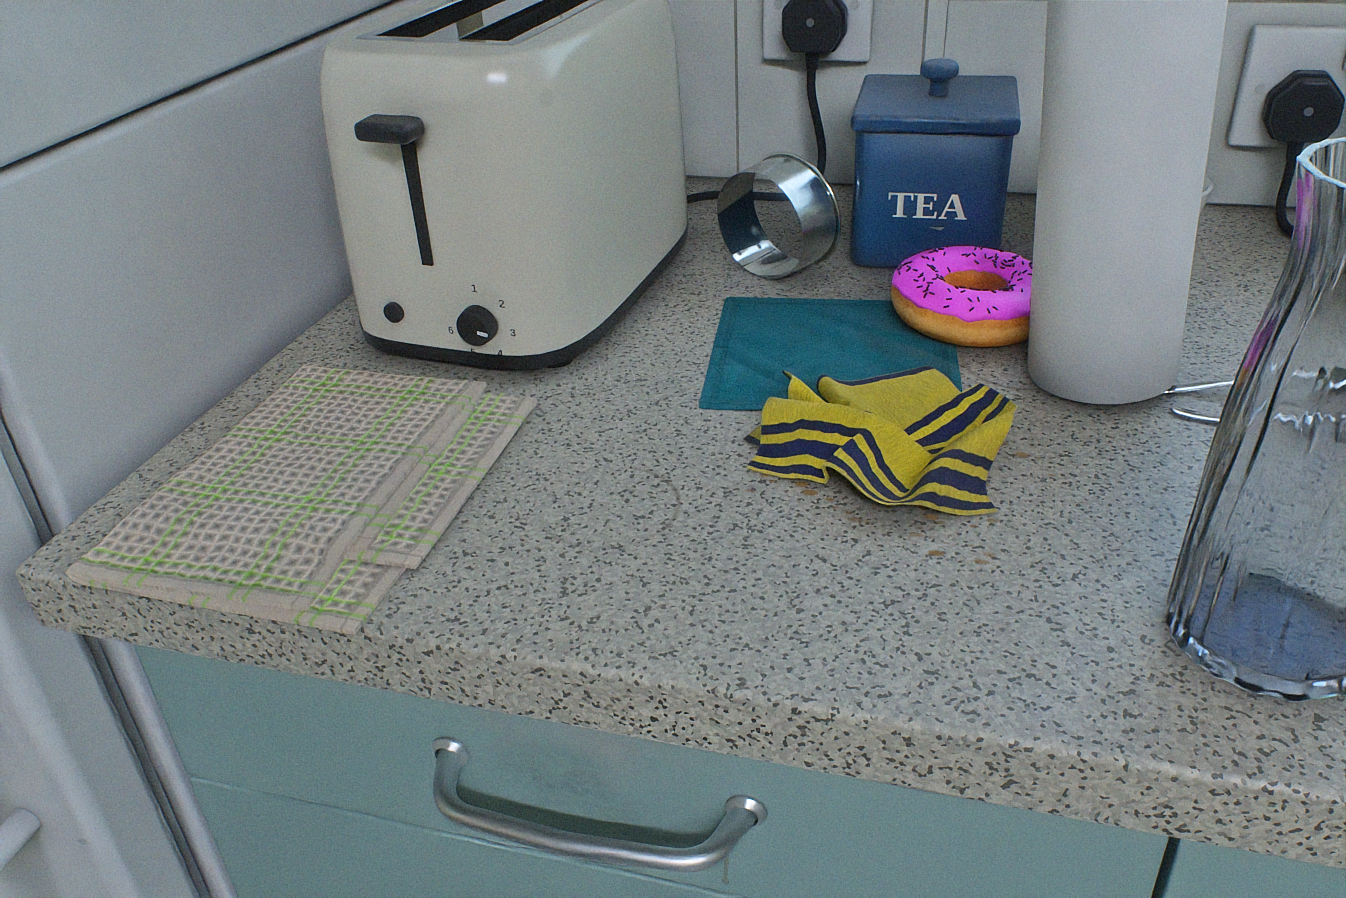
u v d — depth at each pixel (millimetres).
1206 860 482
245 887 727
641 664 474
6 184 536
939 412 617
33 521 589
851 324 733
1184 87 538
